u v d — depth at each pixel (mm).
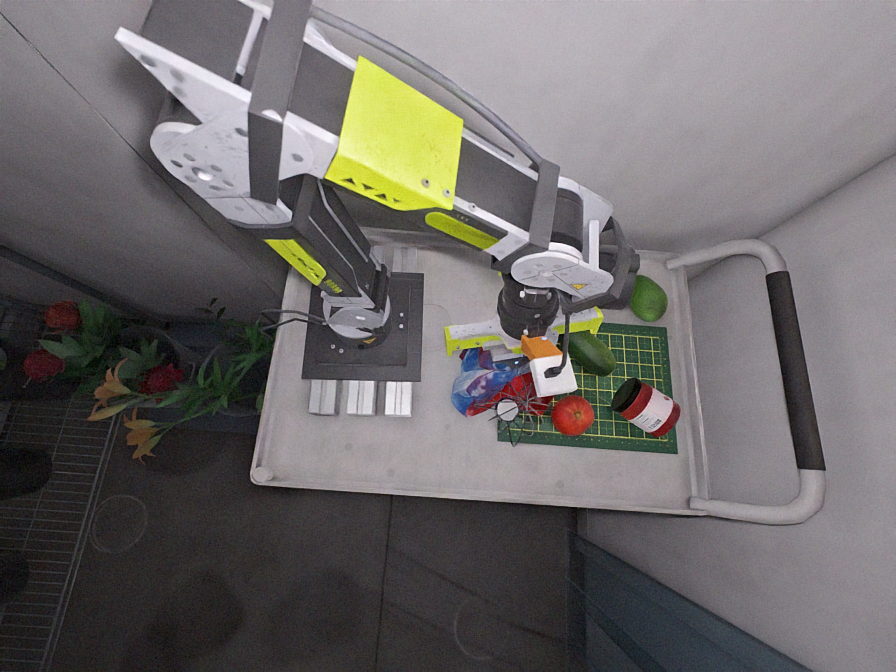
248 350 1168
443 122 246
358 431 621
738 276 724
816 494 502
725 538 707
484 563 1316
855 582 494
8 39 420
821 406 553
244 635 1234
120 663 1202
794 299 608
